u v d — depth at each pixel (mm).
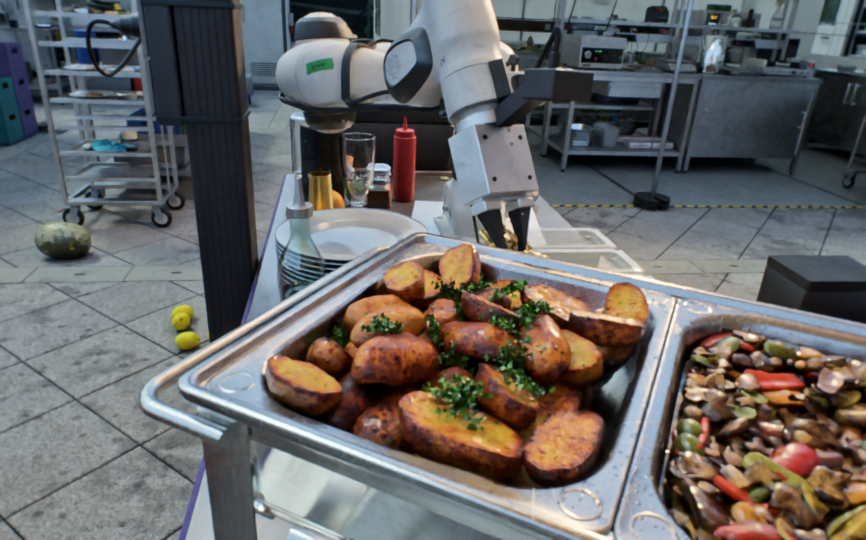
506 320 469
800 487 347
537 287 534
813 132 7199
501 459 348
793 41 7070
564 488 332
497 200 762
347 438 361
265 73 9672
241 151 1031
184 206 4248
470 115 763
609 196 4988
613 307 524
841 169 6376
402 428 369
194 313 2832
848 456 388
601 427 369
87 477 1852
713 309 546
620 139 6022
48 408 2147
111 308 2840
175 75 967
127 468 1895
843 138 6775
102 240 3603
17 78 5750
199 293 3027
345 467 364
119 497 1785
